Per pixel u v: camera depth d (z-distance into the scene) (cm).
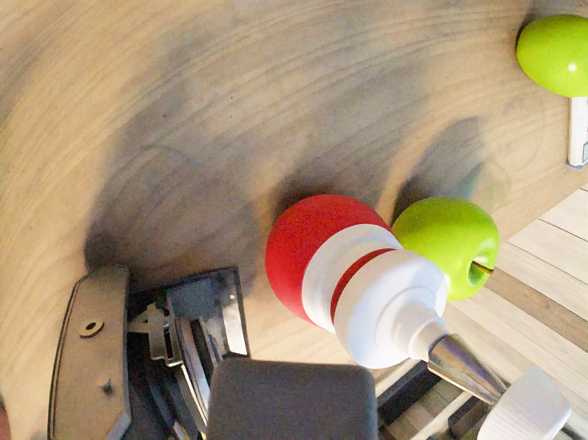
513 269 109.0
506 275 114.2
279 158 15.1
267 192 15.7
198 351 10.8
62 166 6.2
